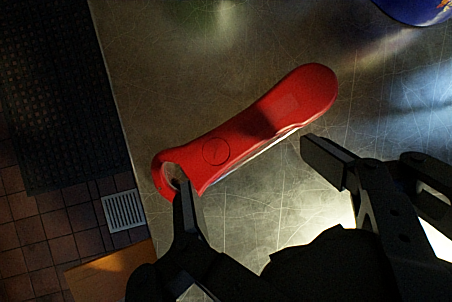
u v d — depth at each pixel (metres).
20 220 1.065
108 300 0.359
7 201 1.063
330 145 0.107
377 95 0.165
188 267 0.071
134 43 0.163
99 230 1.069
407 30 0.164
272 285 0.055
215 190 0.165
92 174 1.058
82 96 1.050
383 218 0.062
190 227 0.086
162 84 0.164
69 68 1.047
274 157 0.165
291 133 0.165
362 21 0.164
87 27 1.048
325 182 0.166
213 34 0.163
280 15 0.163
